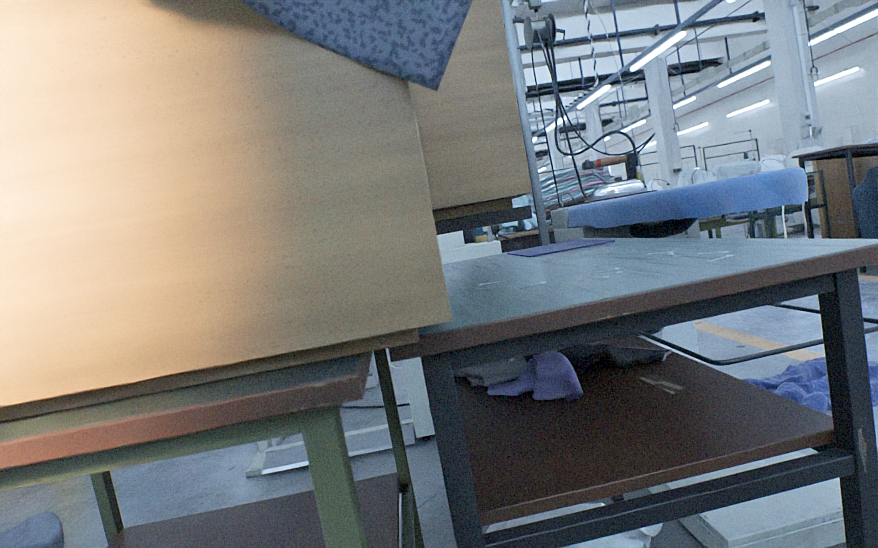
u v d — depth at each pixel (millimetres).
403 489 1214
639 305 511
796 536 1108
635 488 586
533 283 711
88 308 397
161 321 403
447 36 389
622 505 570
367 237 416
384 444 2100
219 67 398
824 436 606
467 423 836
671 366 931
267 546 1027
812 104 7099
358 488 1212
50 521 1768
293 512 1149
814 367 2044
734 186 1059
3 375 393
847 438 586
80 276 396
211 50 397
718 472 1358
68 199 392
